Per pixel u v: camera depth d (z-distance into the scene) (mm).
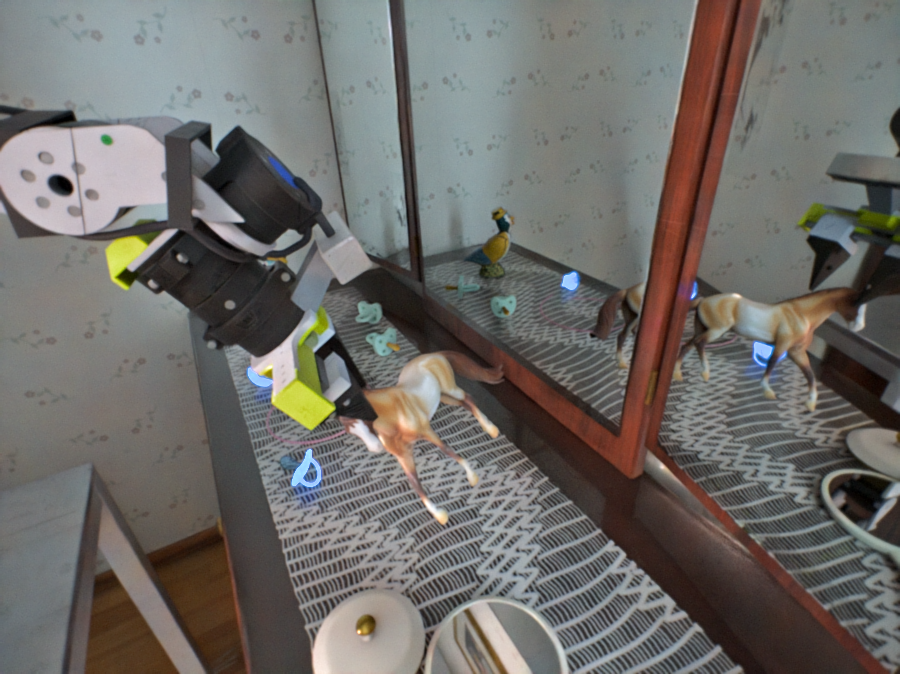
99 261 940
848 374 287
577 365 564
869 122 252
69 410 1024
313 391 286
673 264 414
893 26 235
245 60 925
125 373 1050
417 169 791
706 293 381
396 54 744
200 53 885
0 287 878
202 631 1132
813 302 299
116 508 668
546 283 572
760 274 331
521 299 629
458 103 629
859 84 253
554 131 489
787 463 339
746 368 357
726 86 334
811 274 297
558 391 613
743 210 335
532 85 498
